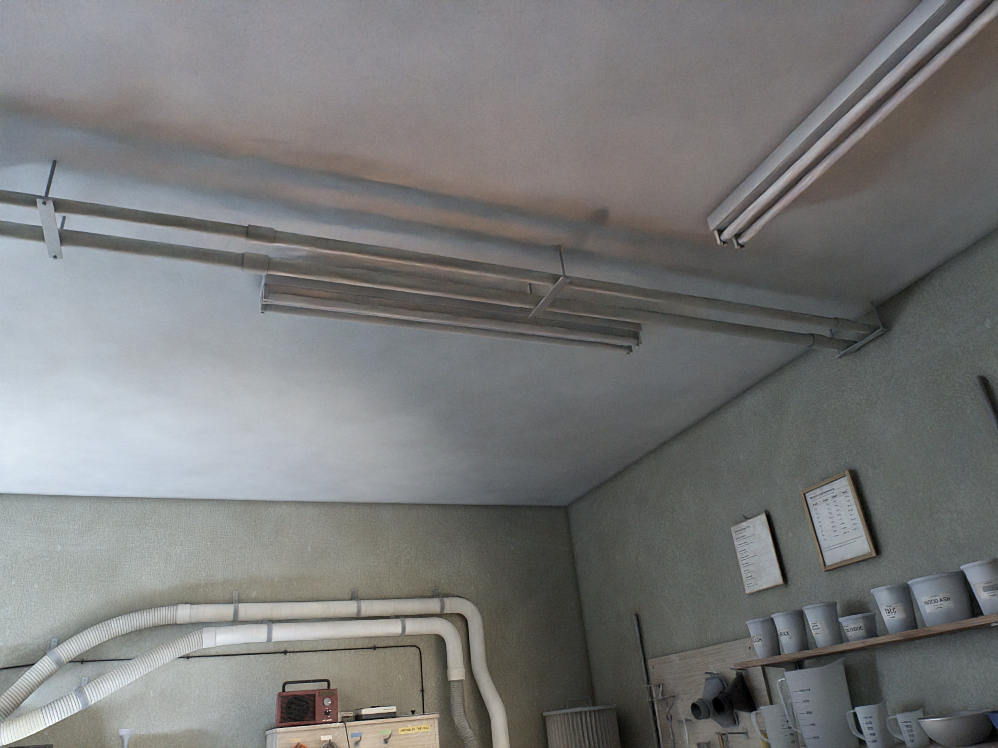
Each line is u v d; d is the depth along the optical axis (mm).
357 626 3501
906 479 2371
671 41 1435
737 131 1684
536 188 1798
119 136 1506
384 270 2047
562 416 3167
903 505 2372
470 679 3798
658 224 1982
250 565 3635
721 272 2236
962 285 2248
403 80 1457
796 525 2793
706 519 3287
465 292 2004
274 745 3038
